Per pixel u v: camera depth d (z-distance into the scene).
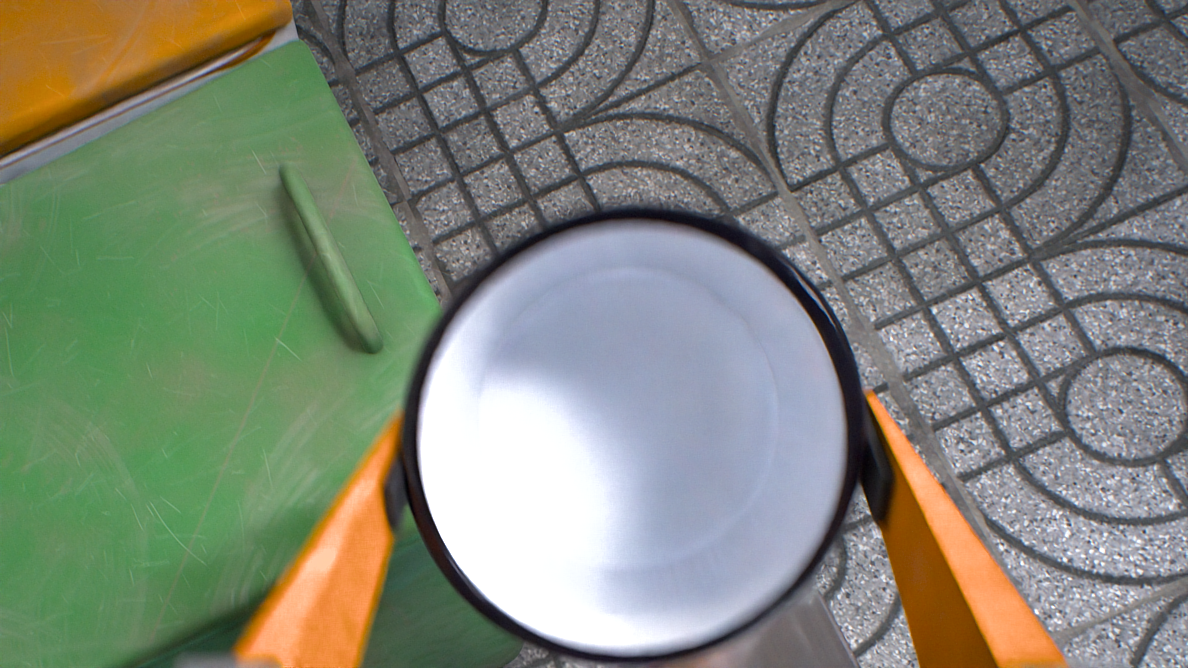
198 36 0.651
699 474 0.275
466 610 0.834
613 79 1.264
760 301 0.209
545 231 0.174
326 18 1.335
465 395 0.234
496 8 1.304
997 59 1.203
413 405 0.185
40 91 0.657
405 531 0.577
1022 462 1.114
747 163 1.220
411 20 1.317
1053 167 1.170
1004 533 1.103
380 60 1.312
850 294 1.174
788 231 1.198
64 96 0.655
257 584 0.577
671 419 0.272
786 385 0.238
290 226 0.615
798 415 0.228
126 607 0.584
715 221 0.170
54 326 0.624
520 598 0.210
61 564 0.594
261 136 0.630
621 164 1.241
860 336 1.163
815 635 0.318
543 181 1.251
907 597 0.164
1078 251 1.149
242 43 0.662
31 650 0.587
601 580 0.256
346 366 0.594
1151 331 1.122
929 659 0.152
